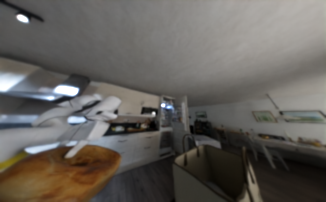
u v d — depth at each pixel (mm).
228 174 332
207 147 434
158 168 1391
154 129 1930
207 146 436
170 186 1037
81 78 1593
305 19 590
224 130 3168
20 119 1137
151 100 2349
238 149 2510
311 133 1866
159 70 1316
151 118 2491
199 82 1678
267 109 2539
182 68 1235
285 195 985
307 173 1447
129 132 1461
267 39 745
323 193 1039
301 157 1789
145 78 1613
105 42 854
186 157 319
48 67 1380
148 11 587
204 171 368
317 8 532
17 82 1053
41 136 296
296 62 1008
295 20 599
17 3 576
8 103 1048
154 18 627
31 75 1168
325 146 1358
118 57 1065
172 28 691
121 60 1120
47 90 1398
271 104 2507
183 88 2053
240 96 2495
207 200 160
